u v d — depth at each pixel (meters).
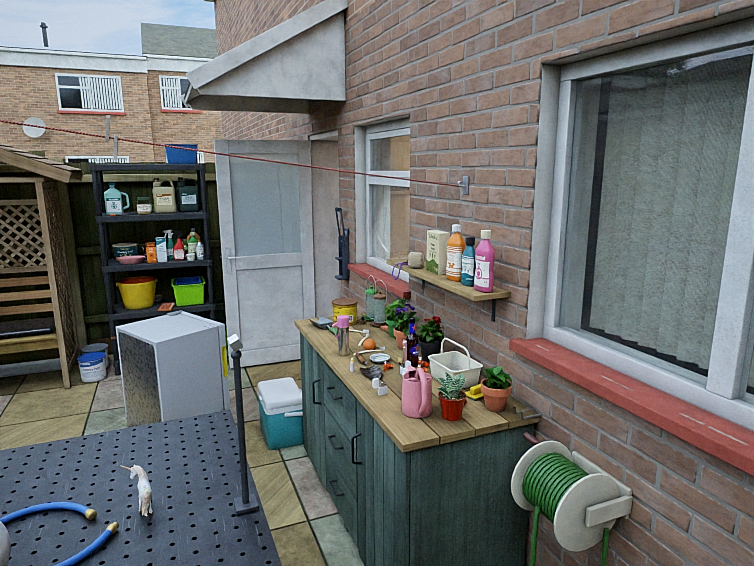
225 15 8.910
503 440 1.918
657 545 1.503
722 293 1.352
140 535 1.307
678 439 1.411
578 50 1.625
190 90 3.520
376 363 2.446
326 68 3.545
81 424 3.743
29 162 3.883
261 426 3.620
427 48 2.507
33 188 4.671
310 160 4.620
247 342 4.758
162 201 4.568
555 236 1.917
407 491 1.801
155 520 1.362
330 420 2.644
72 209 4.823
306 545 2.536
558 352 1.865
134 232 5.058
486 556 2.003
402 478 1.815
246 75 3.363
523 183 1.923
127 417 3.300
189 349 3.059
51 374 4.650
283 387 3.536
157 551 1.252
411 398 1.898
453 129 2.346
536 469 1.650
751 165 1.259
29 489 1.496
